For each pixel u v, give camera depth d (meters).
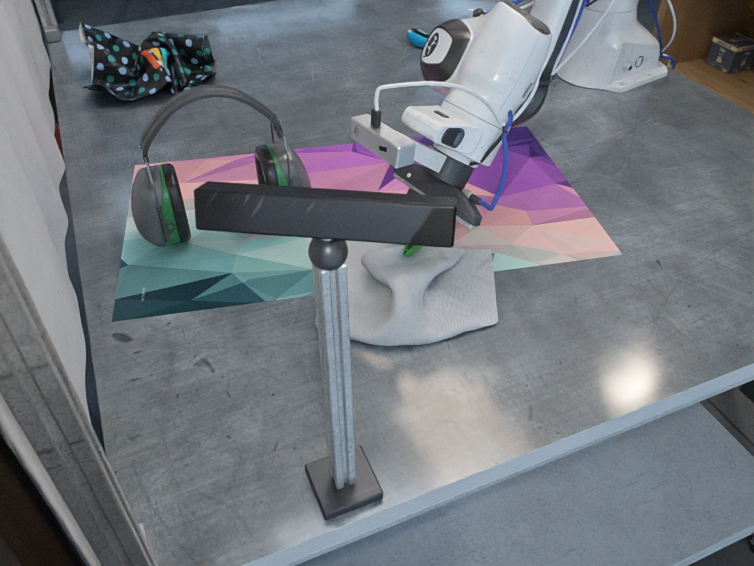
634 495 1.327
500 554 1.237
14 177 0.646
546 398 0.733
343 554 1.238
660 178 1.065
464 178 0.820
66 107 1.255
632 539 1.258
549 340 0.799
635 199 1.021
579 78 1.309
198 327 0.817
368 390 0.742
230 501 0.641
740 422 1.735
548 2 0.864
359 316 0.822
